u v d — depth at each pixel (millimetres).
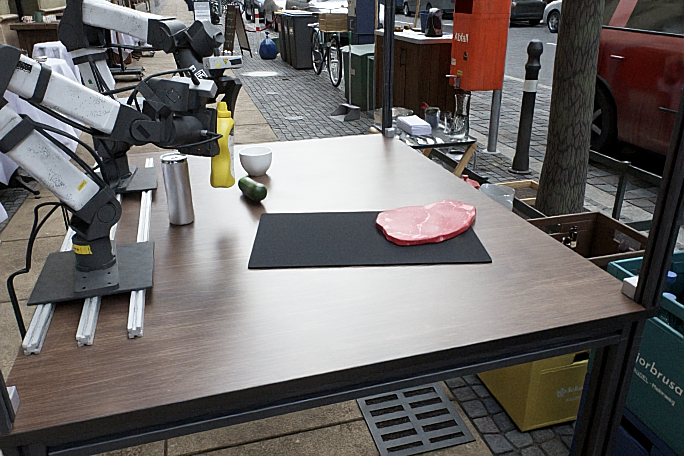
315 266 1064
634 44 3770
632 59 3781
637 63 3742
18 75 806
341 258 1090
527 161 4080
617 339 941
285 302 946
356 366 786
